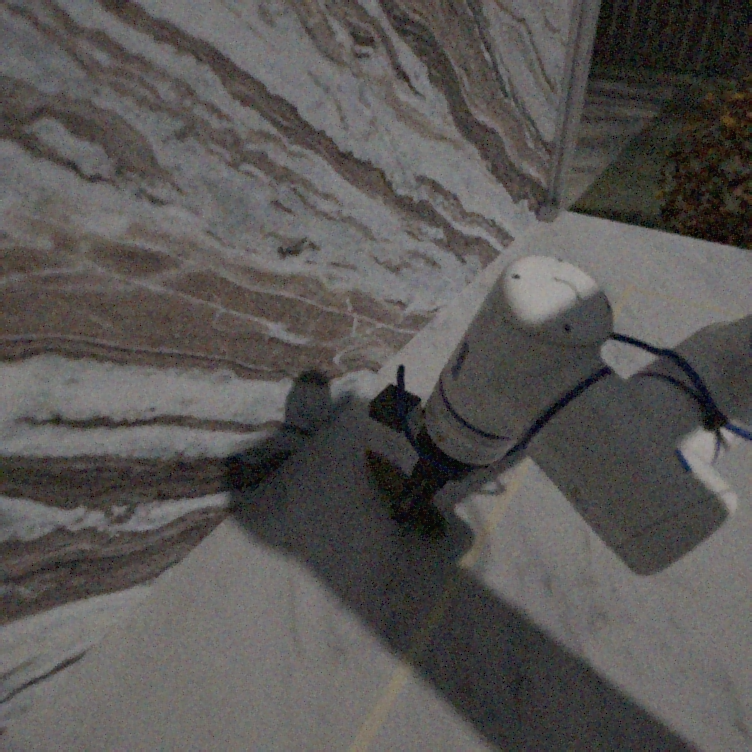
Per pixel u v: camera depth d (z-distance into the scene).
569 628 0.656
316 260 0.764
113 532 0.622
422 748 0.568
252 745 0.572
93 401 0.550
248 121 0.598
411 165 0.884
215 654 0.640
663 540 0.452
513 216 1.306
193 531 0.731
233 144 0.591
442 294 1.123
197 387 0.657
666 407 0.495
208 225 0.597
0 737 0.581
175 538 0.707
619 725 0.580
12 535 0.524
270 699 0.604
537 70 1.162
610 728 0.578
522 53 1.081
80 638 0.630
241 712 0.595
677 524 0.449
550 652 0.636
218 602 0.687
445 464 0.634
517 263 0.506
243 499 0.797
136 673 0.626
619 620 0.662
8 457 0.497
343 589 0.697
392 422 0.672
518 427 0.518
